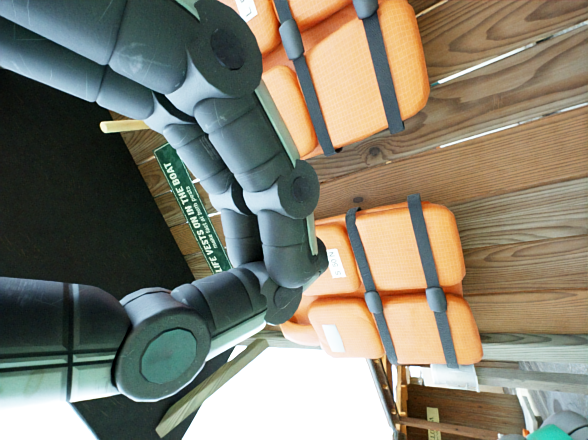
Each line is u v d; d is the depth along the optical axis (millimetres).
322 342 665
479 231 544
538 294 546
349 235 513
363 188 604
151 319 53
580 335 546
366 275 529
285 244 68
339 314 605
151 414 714
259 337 930
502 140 471
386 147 551
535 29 403
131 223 804
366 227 495
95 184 731
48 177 630
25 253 556
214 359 980
